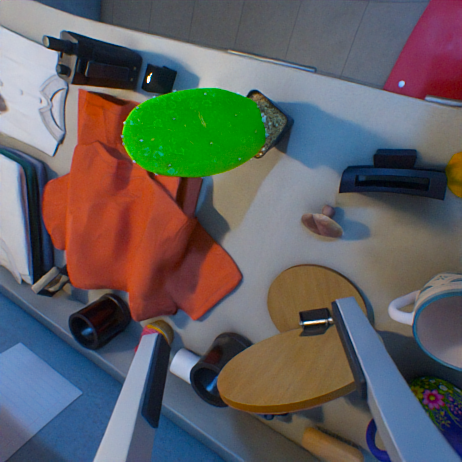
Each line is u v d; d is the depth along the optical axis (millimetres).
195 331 640
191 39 1415
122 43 526
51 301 770
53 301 772
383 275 438
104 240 624
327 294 474
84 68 436
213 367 509
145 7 1474
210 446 580
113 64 472
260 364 416
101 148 563
